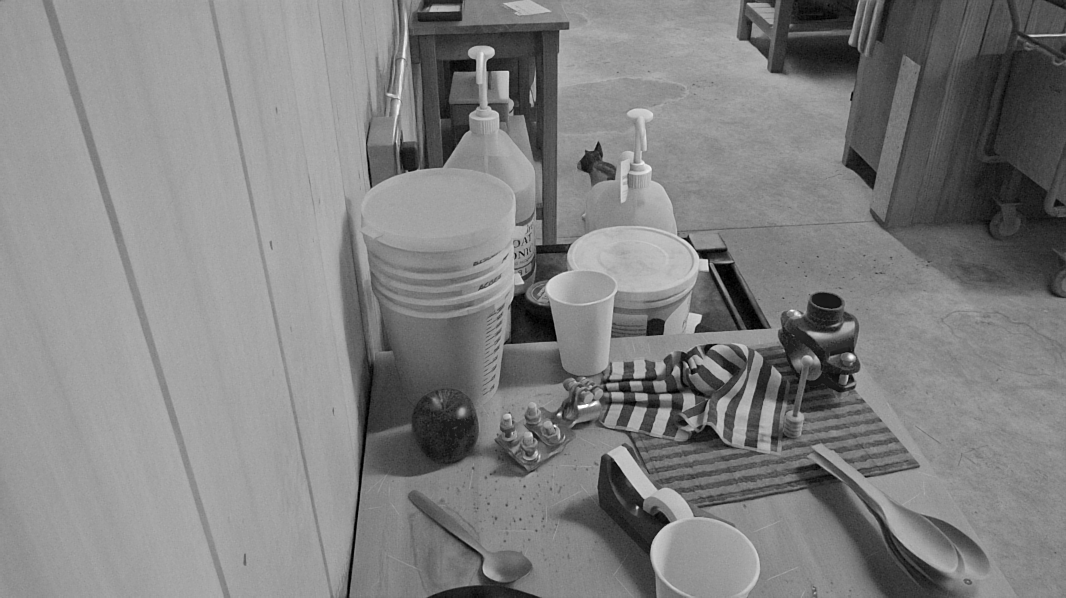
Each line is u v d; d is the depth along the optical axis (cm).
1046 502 211.8
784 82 463.6
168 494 38.5
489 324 99.7
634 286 118.9
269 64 63.6
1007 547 200.4
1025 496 213.5
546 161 269.2
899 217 326.8
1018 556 198.2
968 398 244.8
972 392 246.9
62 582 28.5
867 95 349.7
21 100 27.5
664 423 103.7
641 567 86.6
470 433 97.6
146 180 37.9
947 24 288.3
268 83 62.9
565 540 89.6
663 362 107.9
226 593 46.5
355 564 87.4
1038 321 275.7
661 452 99.6
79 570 29.7
